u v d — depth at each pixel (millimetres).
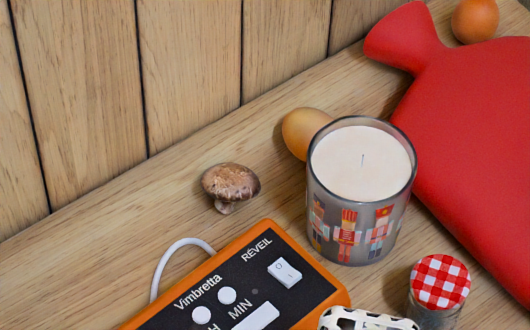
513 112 970
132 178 998
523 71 995
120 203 983
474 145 955
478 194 936
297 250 888
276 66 1050
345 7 1055
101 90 915
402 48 1034
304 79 1067
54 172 949
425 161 961
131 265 948
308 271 876
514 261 909
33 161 921
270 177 1003
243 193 954
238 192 953
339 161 910
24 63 839
